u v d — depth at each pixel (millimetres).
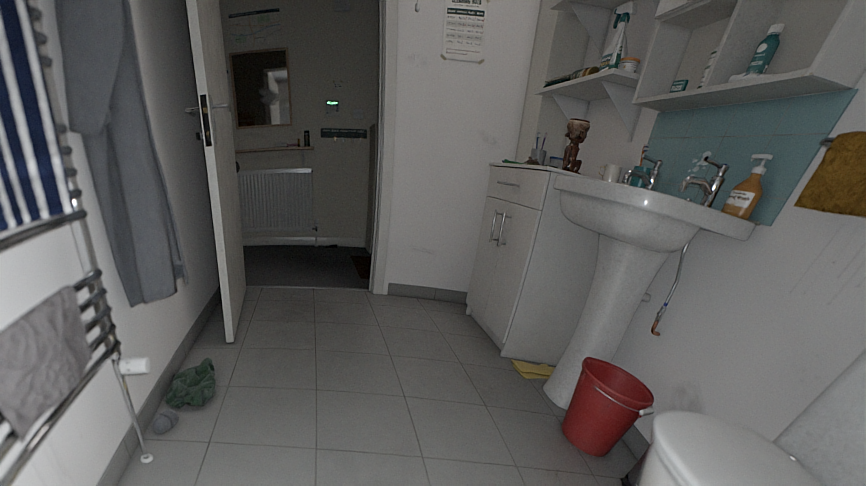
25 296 606
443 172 1375
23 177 416
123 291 976
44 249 626
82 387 706
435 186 1444
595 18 512
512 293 1216
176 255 882
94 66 468
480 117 1101
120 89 541
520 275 1130
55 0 380
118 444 1062
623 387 852
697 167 444
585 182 609
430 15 823
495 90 978
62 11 383
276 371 1410
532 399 1163
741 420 477
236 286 1681
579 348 974
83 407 862
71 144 607
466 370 1328
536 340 1286
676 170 508
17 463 550
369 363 1403
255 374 1408
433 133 1242
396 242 1741
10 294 567
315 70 1904
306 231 2944
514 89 941
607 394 777
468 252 1648
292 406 1237
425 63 995
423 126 1231
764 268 359
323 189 2680
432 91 1086
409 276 1866
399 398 1220
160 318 1265
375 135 2032
